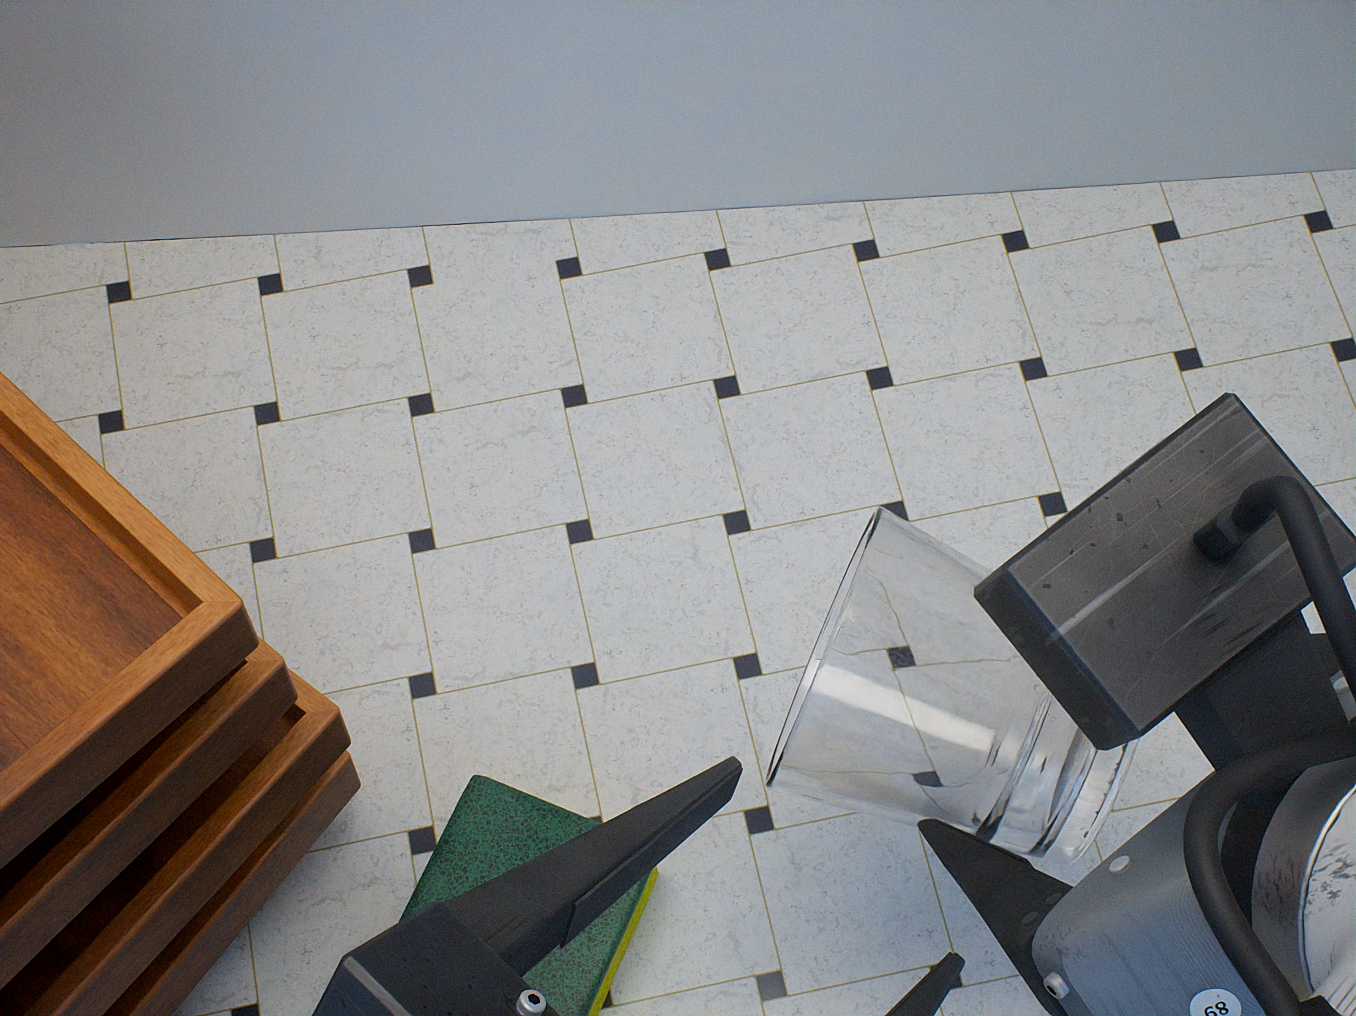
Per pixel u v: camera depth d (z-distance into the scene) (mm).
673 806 661
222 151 934
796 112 931
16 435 684
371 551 916
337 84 902
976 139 952
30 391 952
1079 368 945
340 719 762
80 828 679
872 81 916
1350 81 934
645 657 892
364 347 958
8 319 968
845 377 946
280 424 943
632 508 921
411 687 889
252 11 864
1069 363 946
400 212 975
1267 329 951
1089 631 518
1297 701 532
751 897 848
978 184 979
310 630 901
